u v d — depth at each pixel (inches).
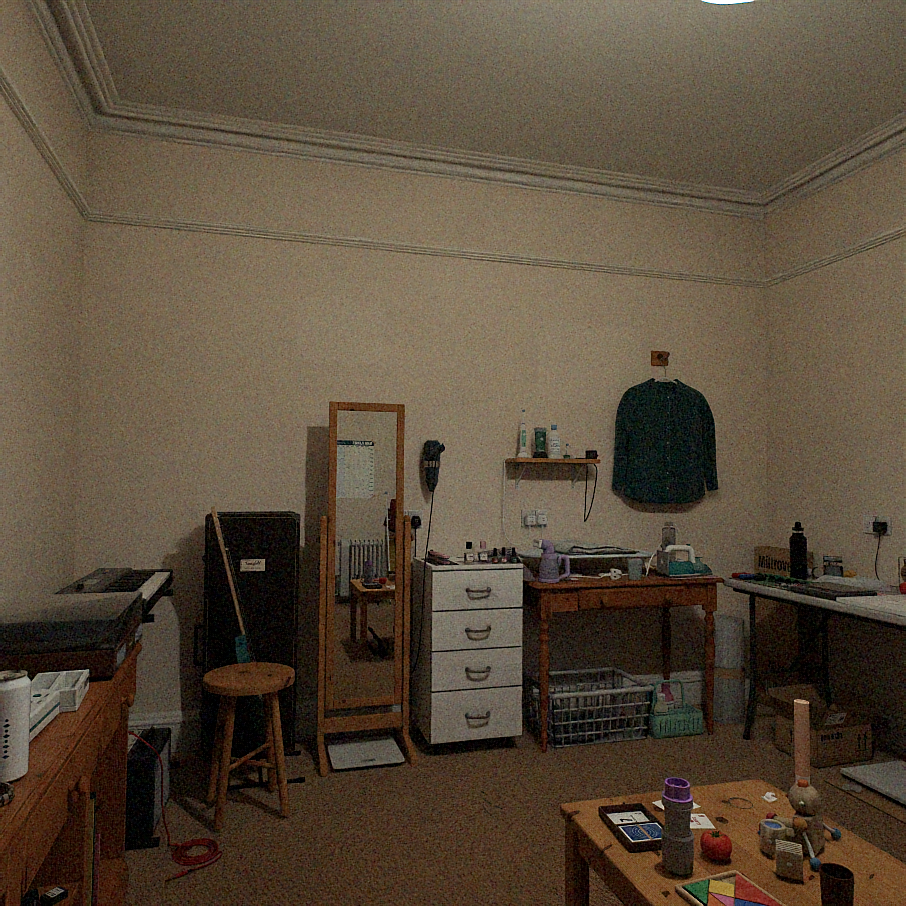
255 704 103.58
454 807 98.00
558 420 139.62
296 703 123.33
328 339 127.64
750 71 104.45
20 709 43.18
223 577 113.87
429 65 103.56
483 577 117.54
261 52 100.79
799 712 60.02
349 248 129.36
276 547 116.27
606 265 142.71
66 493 109.28
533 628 136.44
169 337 120.17
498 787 104.51
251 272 124.35
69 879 59.11
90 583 95.21
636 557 128.22
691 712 130.38
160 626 118.00
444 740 114.61
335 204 128.96
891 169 124.23
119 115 117.84
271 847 86.98
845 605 102.77
